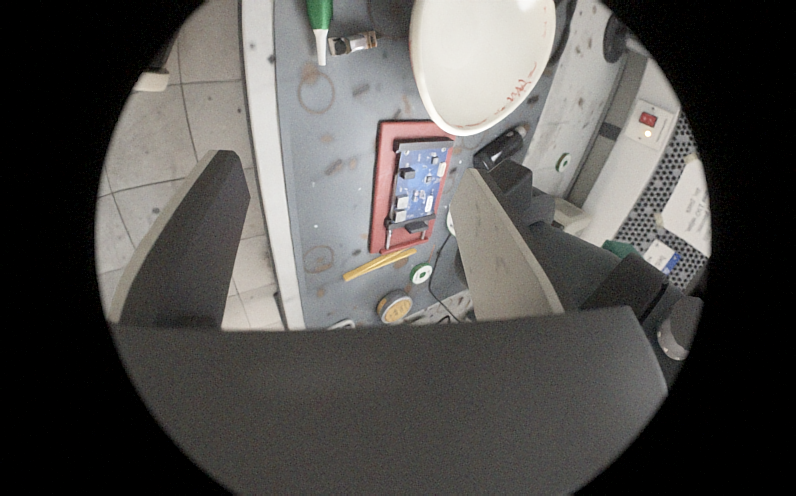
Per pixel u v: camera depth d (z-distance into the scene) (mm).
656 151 425
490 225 77
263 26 169
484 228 80
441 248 454
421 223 345
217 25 637
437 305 586
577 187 622
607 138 538
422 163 299
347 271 361
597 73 424
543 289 56
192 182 61
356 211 311
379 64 229
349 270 362
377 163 282
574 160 559
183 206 55
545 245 170
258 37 171
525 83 263
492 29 246
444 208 399
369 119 255
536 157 464
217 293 63
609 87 474
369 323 469
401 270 430
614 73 456
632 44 360
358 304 418
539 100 376
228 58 707
